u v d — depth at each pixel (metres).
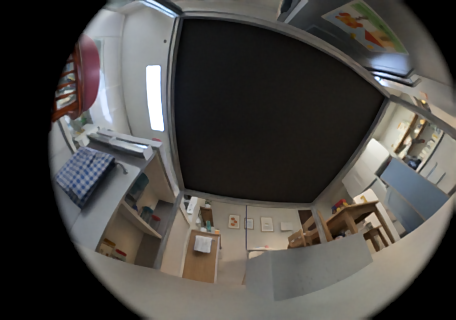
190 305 0.084
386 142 2.232
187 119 0.540
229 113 0.538
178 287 0.171
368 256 0.225
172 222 0.607
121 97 1.565
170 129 0.524
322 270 0.205
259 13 1.175
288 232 2.806
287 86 0.478
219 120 0.554
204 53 0.384
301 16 0.324
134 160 0.485
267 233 2.706
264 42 0.375
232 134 0.599
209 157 0.674
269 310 0.094
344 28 0.281
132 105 1.768
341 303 0.060
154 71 1.487
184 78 0.432
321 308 0.067
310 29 0.413
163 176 0.698
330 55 0.386
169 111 0.474
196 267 0.941
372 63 0.432
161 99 1.808
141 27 0.980
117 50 0.994
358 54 0.431
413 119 1.375
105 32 0.552
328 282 0.174
